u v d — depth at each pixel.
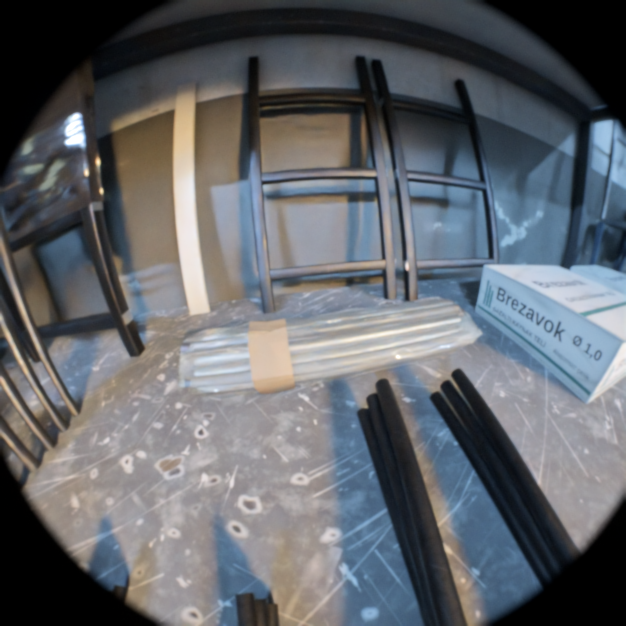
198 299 0.509
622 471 0.096
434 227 0.631
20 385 0.242
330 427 0.233
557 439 0.158
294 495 0.165
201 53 0.320
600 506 0.084
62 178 0.195
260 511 0.149
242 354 0.268
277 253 0.608
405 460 0.147
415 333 0.309
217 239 0.565
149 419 0.232
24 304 0.154
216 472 0.181
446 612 0.052
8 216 0.182
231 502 0.154
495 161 0.546
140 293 0.586
